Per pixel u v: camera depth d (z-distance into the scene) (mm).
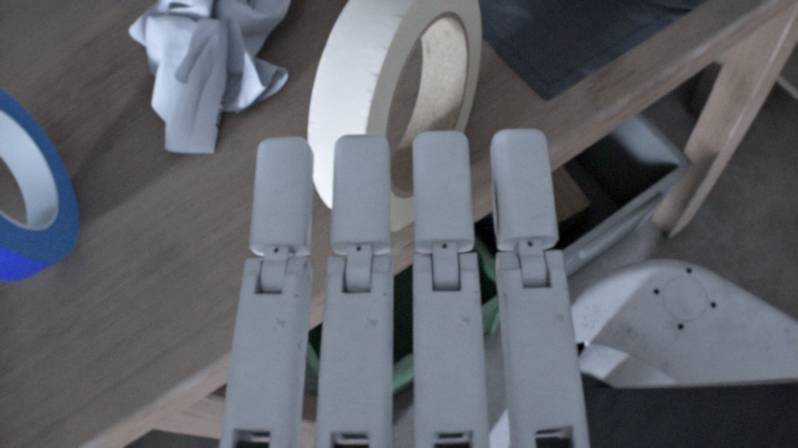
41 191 301
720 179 1004
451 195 126
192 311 272
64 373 270
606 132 291
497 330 970
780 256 913
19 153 297
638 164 883
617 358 496
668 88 293
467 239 123
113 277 291
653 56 284
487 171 273
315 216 282
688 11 292
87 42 395
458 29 231
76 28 408
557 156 279
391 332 118
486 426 102
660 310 567
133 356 267
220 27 291
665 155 801
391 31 176
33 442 256
